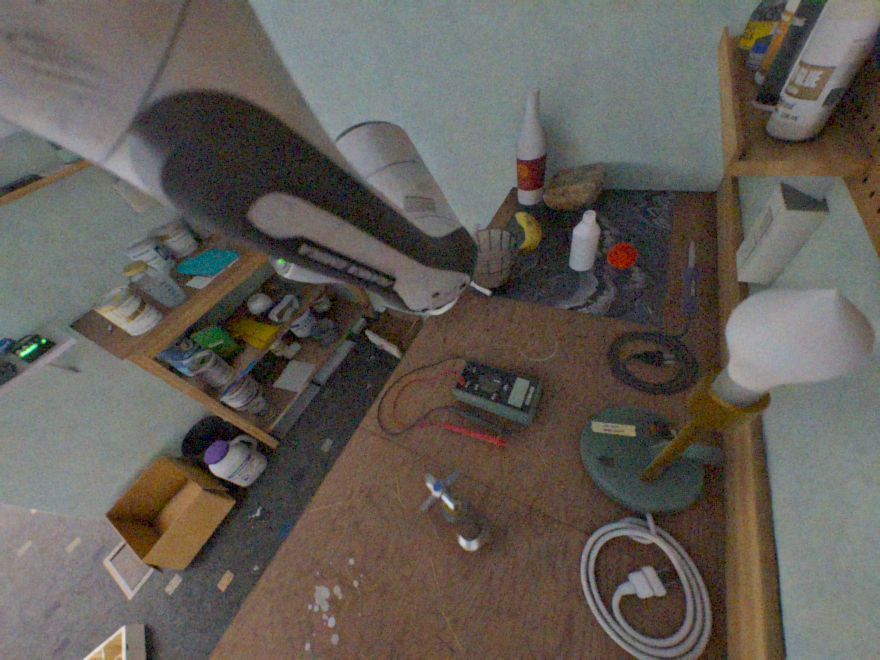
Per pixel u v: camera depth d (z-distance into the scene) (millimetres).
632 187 885
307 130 132
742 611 314
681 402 488
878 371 255
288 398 1649
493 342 641
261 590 444
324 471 1477
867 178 288
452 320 705
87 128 103
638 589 354
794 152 317
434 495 355
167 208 1348
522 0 709
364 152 262
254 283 1758
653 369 532
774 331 176
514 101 862
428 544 438
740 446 393
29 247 1053
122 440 1395
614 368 542
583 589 375
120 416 1369
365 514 480
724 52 518
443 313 725
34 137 1012
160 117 101
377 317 2096
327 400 1740
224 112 105
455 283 270
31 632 1295
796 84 310
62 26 85
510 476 472
